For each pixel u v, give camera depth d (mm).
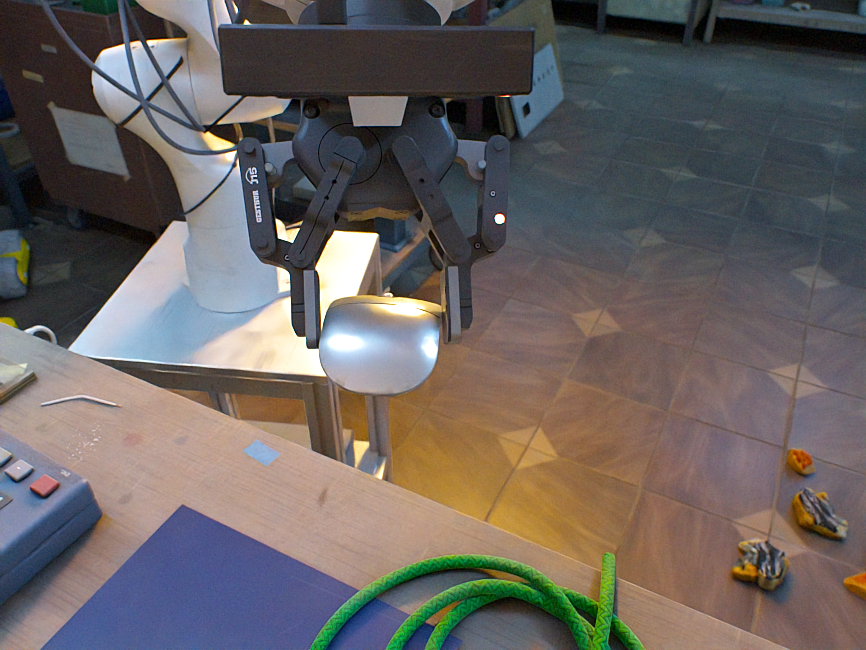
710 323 2218
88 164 2354
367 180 358
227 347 1046
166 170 2300
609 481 1731
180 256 1241
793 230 2656
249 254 1081
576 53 4287
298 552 592
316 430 1068
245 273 1091
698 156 3159
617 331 2188
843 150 3200
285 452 678
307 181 2424
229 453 677
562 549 1582
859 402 1942
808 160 3121
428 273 2441
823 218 2724
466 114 3329
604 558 580
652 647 527
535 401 1949
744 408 1925
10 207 2642
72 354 792
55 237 2635
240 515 621
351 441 1512
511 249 2560
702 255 2523
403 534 605
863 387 1988
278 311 1115
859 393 1969
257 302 1119
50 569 580
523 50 288
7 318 2097
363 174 358
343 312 355
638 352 2109
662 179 2986
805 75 3966
